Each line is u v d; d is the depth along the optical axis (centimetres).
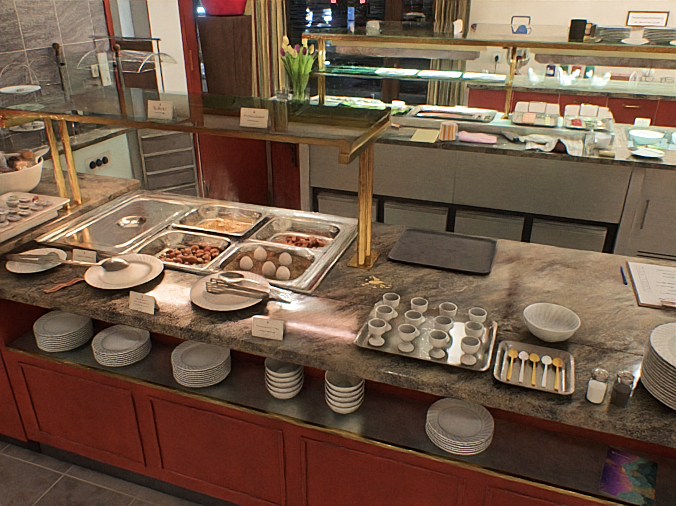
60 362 198.6
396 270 197.3
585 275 194.4
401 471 166.1
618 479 152.3
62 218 226.6
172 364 186.0
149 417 195.0
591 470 155.1
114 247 211.5
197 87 524.0
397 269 197.9
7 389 216.8
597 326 166.0
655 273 194.9
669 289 185.0
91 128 357.7
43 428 219.5
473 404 170.5
